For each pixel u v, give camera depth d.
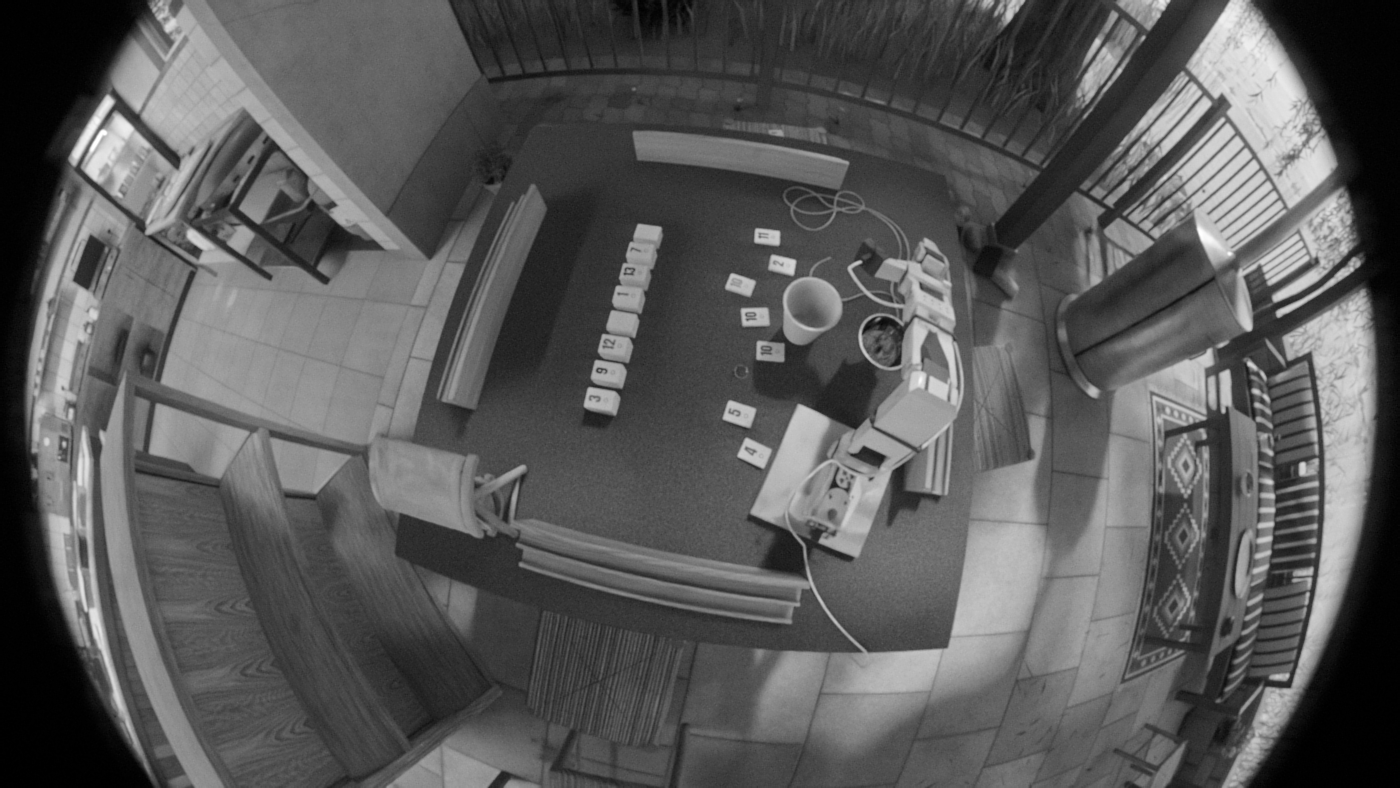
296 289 1.421
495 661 1.043
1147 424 1.198
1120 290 0.943
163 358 1.338
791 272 0.643
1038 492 1.154
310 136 0.667
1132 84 0.476
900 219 0.681
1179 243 0.633
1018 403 0.874
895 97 1.648
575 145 0.735
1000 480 1.172
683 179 0.702
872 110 1.608
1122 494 1.126
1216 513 1.033
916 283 0.441
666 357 0.615
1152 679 0.844
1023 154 1.359
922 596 0.518
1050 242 1.429
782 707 1.009
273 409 1.260
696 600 0.516
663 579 0.503
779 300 0.637
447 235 1.440
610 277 0.650
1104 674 0.915
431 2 0.827
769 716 1.001
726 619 0.519
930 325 0.397
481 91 1.339
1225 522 0.670
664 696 0.723
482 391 0.605
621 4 1.705
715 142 0.644
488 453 0.580
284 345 1.342
